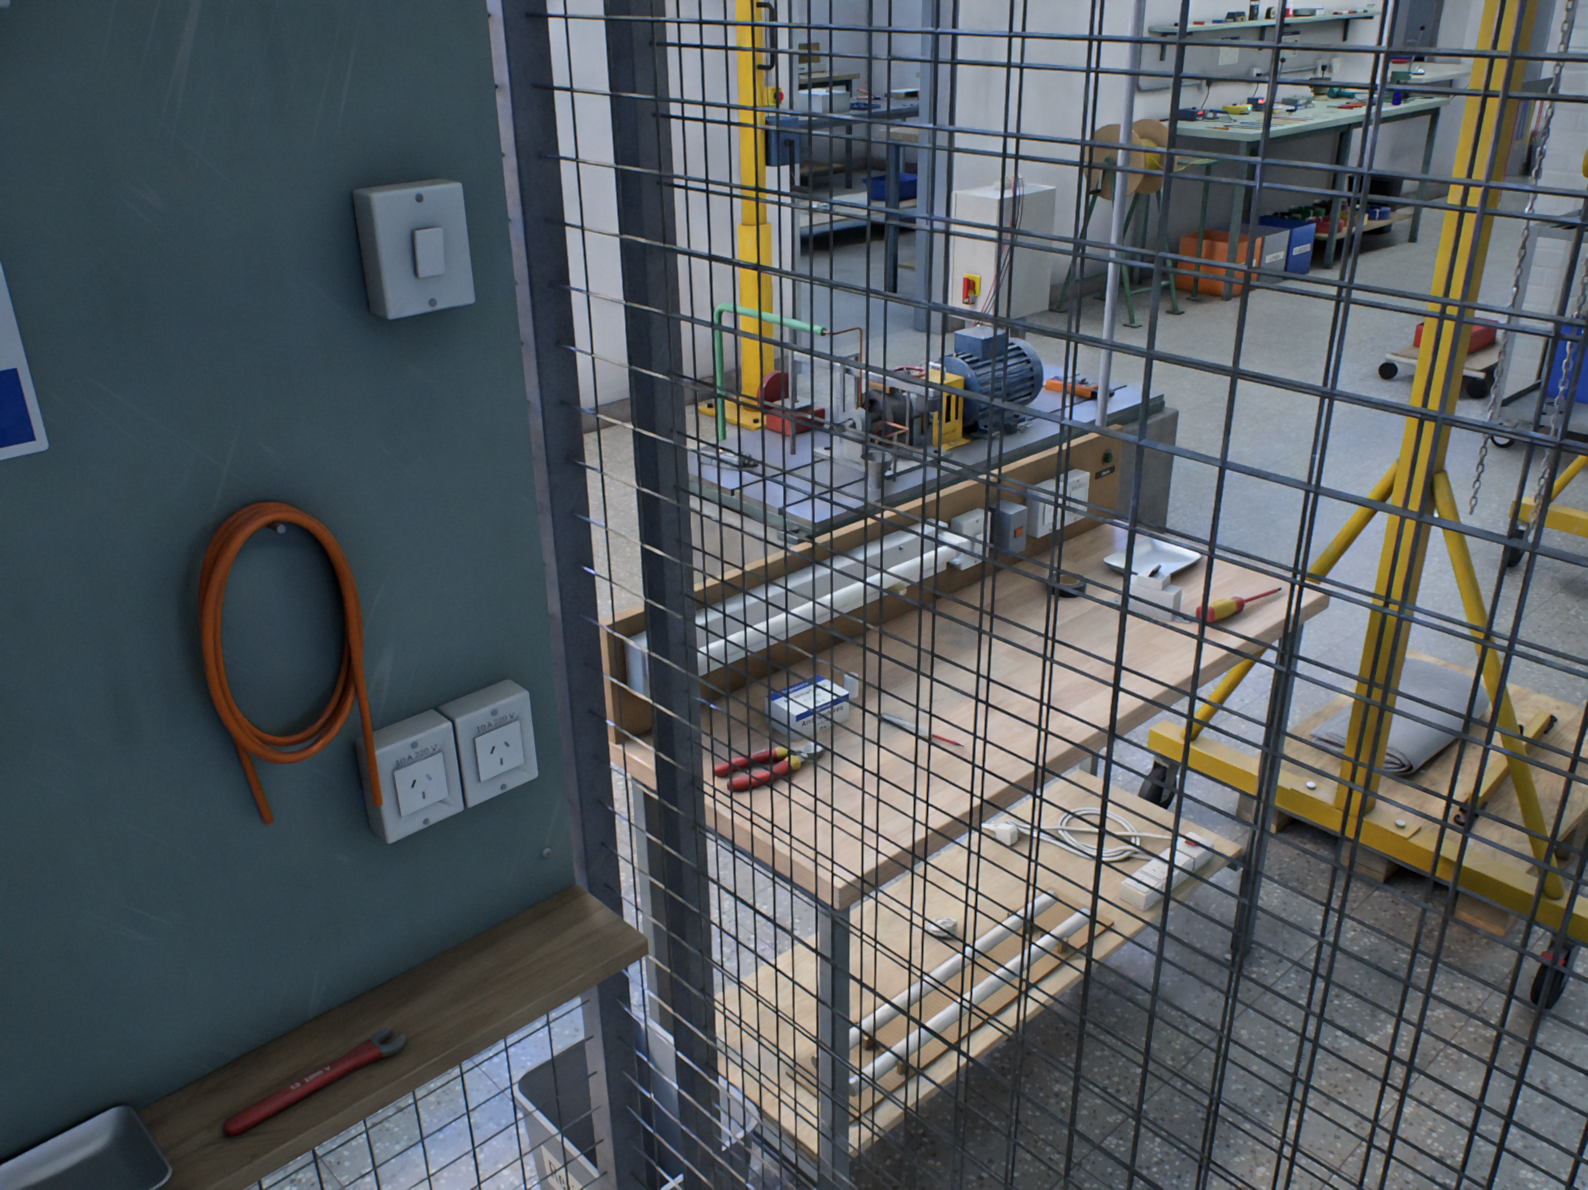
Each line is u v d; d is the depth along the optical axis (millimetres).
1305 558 680
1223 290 7627
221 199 899
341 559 996
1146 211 7848
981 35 728
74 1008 1004
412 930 1199
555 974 1201
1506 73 548
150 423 912
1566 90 5301
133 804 986
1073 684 2068
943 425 3947
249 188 909
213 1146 1032
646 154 1039
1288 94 8641
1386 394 6031
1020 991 944
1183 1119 2329
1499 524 4677
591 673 1265
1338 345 634
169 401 916
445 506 1088
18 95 803
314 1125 1049
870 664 2134
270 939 1101
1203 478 5114
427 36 960
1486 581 4263
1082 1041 995
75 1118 1032
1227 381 6240
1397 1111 742
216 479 954
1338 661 3802
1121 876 2532
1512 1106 689
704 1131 1478
